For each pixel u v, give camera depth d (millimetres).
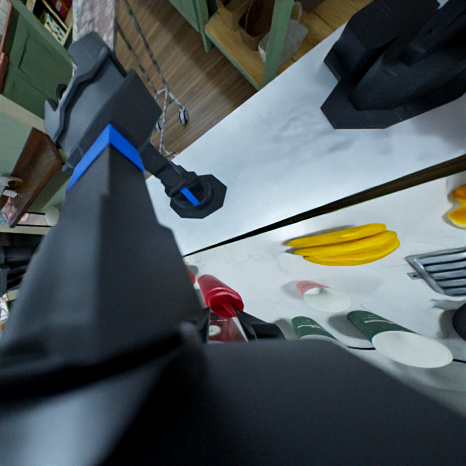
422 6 236
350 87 309
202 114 1318
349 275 367
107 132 67
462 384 304
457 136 261
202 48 1259
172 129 1474
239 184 438
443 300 304
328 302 353
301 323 389
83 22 732
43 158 1002
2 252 1043
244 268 486
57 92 687
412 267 319
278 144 384
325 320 399
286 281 433
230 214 460
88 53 98
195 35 1276
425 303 315
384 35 257
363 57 279
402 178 827
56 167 982
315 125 346
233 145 435
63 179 1431
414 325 326
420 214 306
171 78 1423
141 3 1493
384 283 341
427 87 249
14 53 1223
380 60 248
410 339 295
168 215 571
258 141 404
